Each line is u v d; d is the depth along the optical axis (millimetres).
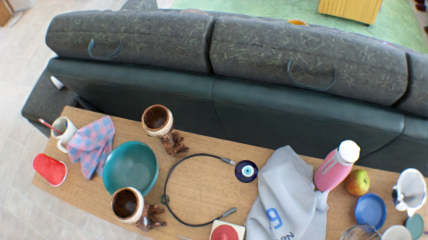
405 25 1826
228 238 621
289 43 626
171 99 815
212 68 778
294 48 621
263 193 711
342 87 638
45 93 1288
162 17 719
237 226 674
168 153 810
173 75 746
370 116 617
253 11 2020
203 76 731
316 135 793
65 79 896
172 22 704
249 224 678
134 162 816
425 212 619
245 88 696
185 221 724
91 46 758
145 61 797
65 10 2478
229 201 738
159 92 788
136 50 739
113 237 1312
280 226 667
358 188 649
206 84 720
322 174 640
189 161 812
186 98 777
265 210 687
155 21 717
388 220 640
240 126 905
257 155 796
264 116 749
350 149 541
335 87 649
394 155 774
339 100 644
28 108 1256
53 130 827
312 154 1040
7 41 2473
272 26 650
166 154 832
